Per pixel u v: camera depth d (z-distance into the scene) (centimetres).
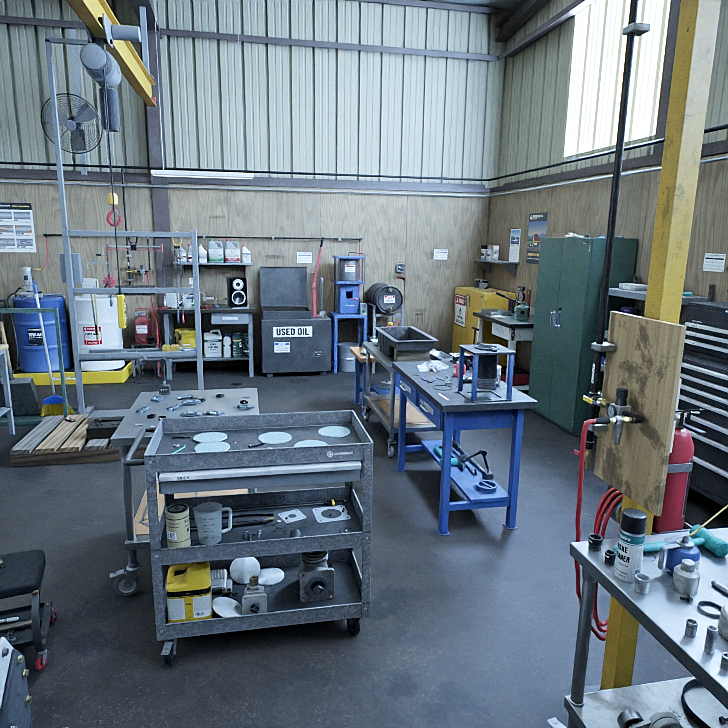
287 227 783.1
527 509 397.0
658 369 192.6
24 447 459.6
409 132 807.6
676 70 183.9
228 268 779.4
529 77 746.5
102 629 270.5
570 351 544.2
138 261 755.7
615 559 176.5
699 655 136.0
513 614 285.7
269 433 273.7
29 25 695.2
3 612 266.5
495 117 826.4
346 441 266.2
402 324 778.8
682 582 158.8
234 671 245.7
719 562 175.7
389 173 814.0
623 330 210.0
